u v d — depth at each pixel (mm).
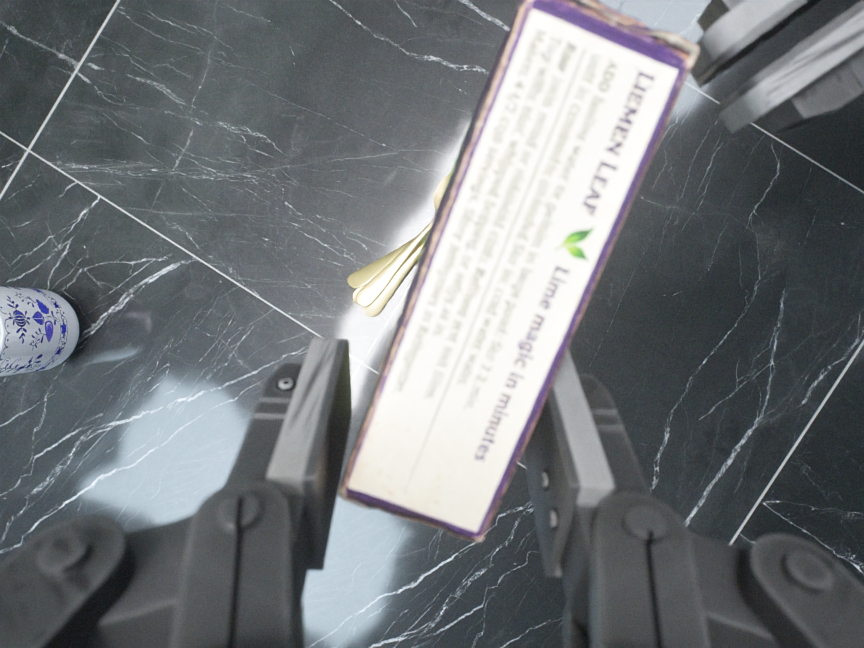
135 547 70
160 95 444
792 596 65
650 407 434
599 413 98
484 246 85
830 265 429
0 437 452
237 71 442
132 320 447
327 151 440
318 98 440
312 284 442
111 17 445
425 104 437
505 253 85
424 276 85
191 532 67
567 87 81
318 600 445
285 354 443
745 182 430
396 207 439
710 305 432
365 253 440
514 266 85
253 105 442
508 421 89
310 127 440
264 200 442
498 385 88
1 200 449
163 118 444
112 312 448
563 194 84
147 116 445
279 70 441
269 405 94
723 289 431
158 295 446
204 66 443
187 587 61
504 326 87
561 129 82
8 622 57
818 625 62
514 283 86
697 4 429
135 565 68
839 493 431
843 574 67
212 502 71
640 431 435
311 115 440
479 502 92
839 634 61
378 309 435
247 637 57
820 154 428
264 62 441
